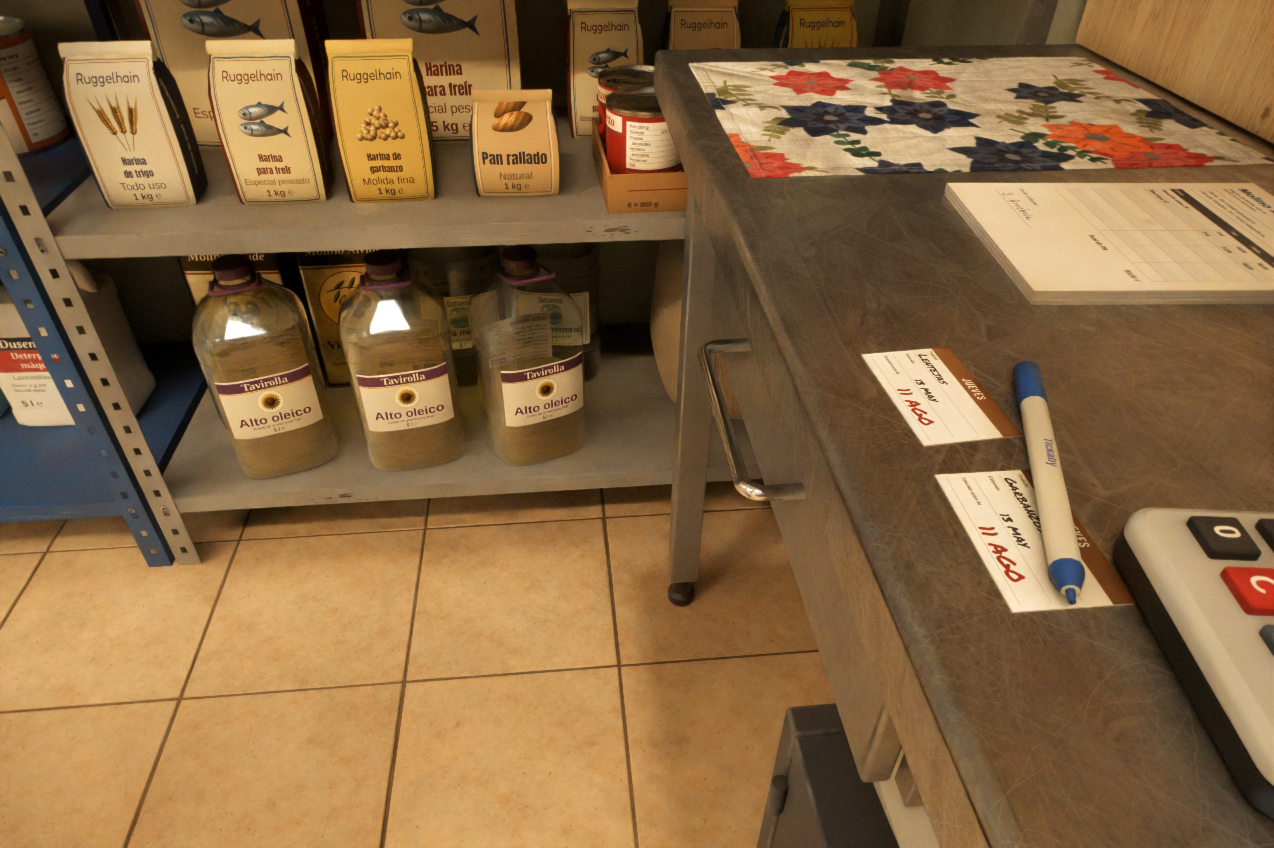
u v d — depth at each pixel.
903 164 0.600
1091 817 0.229
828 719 0.724
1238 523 0.281
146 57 0.968
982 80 0.763
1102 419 0.369
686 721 1.125
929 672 0.267
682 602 1.269
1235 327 0.431
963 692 0.259
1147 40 0.765
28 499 1.243
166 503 1.250
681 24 1.193
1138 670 0.266
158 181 1.030
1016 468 0.342
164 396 1.446
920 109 0.695
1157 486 0.335
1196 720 0.252
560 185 1.123
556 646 1.218
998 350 0.412
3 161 0.926
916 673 0.273
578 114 1.238
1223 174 0.595
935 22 1.363
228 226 1.012
